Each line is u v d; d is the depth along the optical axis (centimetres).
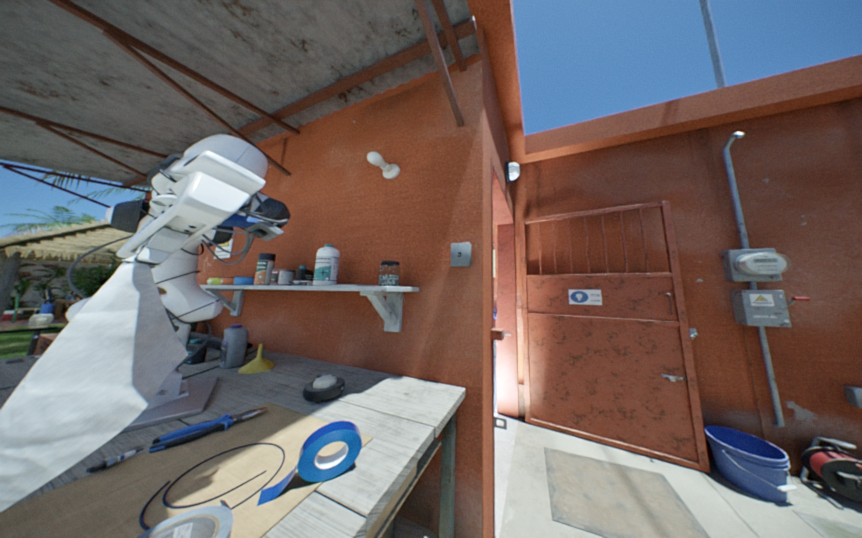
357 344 93.0
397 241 93.8
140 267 22.7
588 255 157.7
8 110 111.1
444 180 89.8
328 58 94.3
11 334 416.5
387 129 107.2
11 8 73.5
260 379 77.4
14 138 141.0
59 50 87.8
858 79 121.0
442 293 81.9
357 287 72.1
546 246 179.5
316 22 80.3
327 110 124.4
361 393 68.0
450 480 64.7
